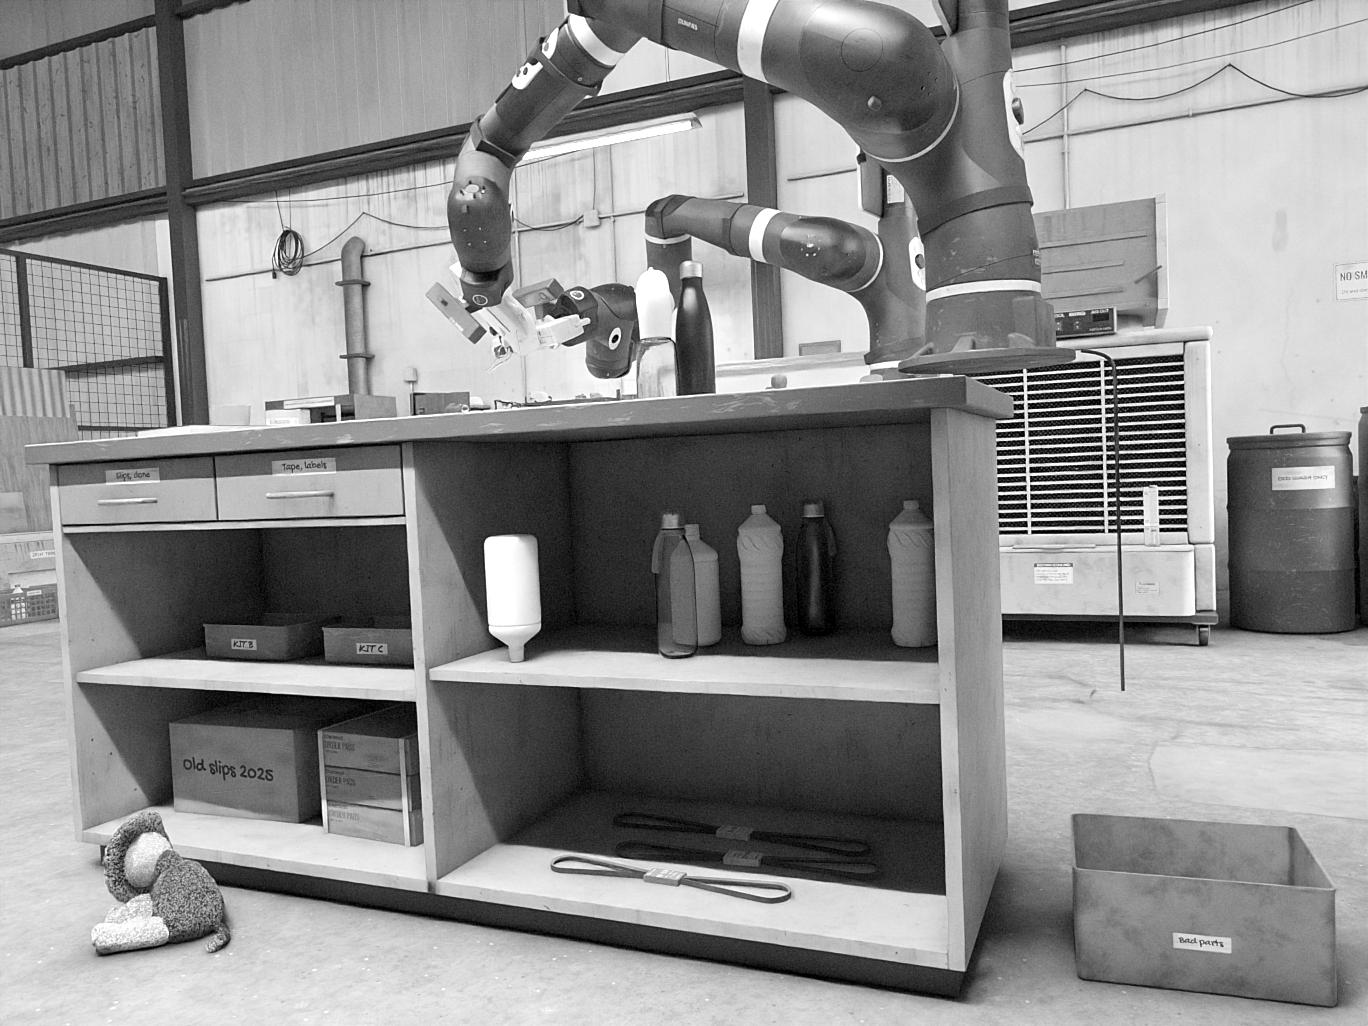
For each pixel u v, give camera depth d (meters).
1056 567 4.265
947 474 1.446
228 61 8.358
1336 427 5.506
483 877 1.844
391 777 2.020
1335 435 4.246
